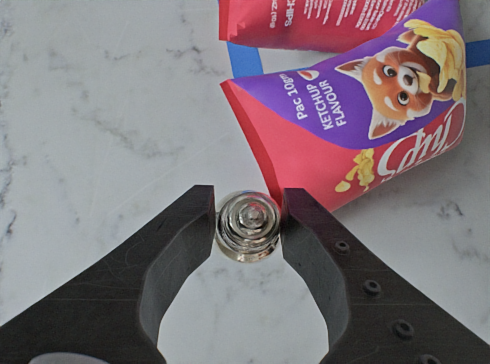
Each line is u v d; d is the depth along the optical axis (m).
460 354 0.056
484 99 0.238
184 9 0.241
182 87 0.225
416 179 0.219
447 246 0.209
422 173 0.220
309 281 0.097
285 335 0.189
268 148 0.163
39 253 0.192
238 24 0.169
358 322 0.061
